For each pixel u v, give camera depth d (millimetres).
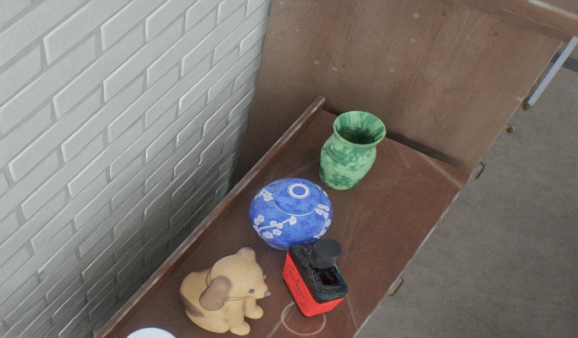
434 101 1706
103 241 1861
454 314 3084
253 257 1380
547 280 3163
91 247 1815
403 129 1832
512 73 1526
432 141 1807
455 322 3064
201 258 1617
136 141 1655
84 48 1244
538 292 3132
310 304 1463
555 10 1325
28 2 1046
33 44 1121
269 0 1808
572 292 3128
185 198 2207
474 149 1749
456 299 3123
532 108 3708
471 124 1695
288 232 1512
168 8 1398
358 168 1616
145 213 1990
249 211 1575
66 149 1400
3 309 1604
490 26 1471
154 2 1342
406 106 1767
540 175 3476
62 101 1284
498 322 3058
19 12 1043
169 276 1578
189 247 1568
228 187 2528
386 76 1730
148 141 1711
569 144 3577
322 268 1404
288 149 1780
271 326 1524
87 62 1279
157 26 1404
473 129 1704
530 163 3517
